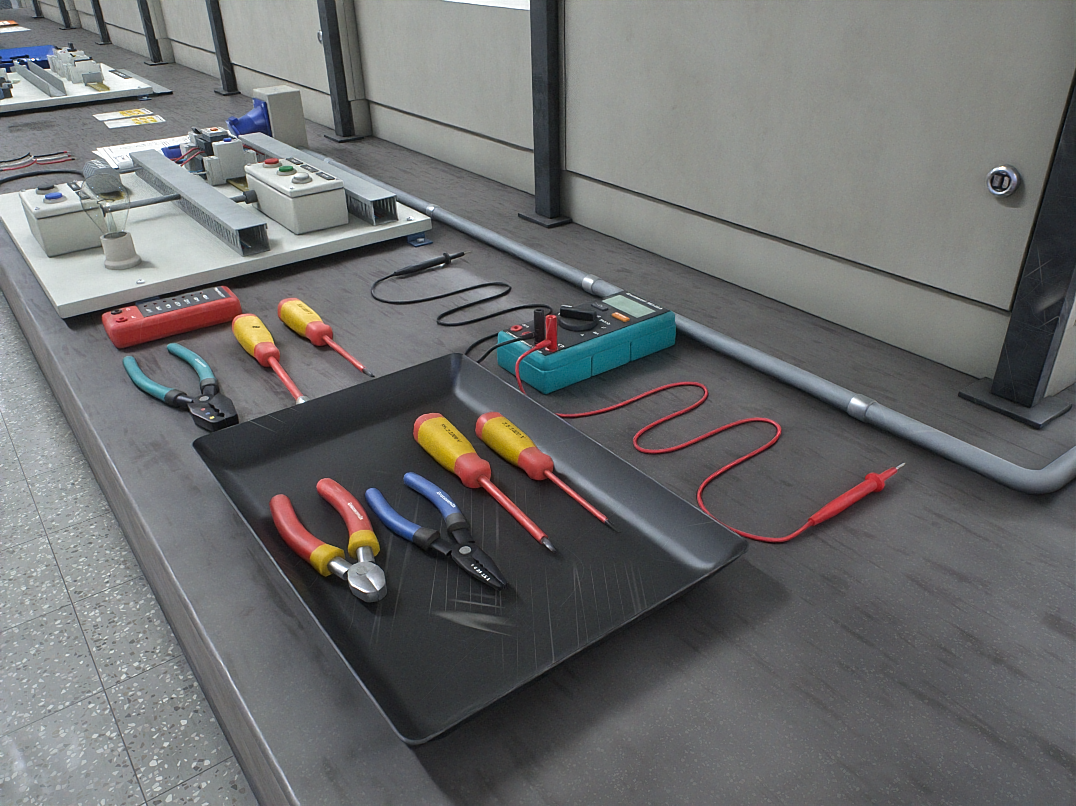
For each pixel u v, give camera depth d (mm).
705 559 626
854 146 895
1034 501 694
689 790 474
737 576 624
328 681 548
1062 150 714
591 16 1153
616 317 922
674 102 1081
